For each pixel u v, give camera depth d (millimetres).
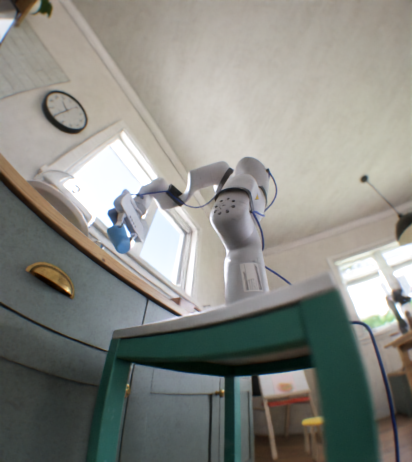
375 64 1104
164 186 693
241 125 1776
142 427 303
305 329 114
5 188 225
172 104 1636
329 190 2274
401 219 1399
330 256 2574
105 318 352
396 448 87
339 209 2492
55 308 263
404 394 886
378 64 1093
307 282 131
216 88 1521
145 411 333
